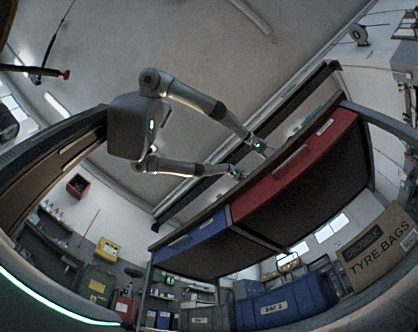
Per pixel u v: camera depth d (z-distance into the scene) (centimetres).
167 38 232.1
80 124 40.2
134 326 126.3
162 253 90.1
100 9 179.7
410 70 50.0
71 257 149.2
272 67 258.6
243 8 195.2
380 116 29.6
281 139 334.5
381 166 257.5
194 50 246.1
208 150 347.3
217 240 71.9
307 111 299.8
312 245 458.5
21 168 18.0
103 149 342.0
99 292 143.5
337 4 155.9
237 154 287.3
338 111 49.1
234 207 69.7
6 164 14.4
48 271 124.9
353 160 50.2
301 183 54.9
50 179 28.6
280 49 238.7
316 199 60.3
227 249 77.2
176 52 246.9
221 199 75.7
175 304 248.8
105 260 226.1
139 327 48.2
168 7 198.9
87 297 123.4
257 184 67.4
